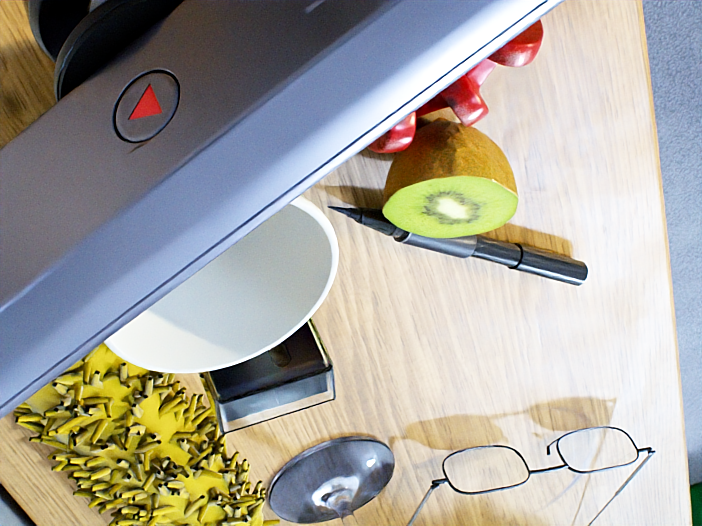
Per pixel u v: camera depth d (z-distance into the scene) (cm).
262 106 25.1
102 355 57.7
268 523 71.9
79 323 27.2
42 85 51.7
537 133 62.6
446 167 56.2
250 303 49.6
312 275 48.1
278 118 25.3
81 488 65.2
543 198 65.8
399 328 68.9
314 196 60.6
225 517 68.7
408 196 57.5
